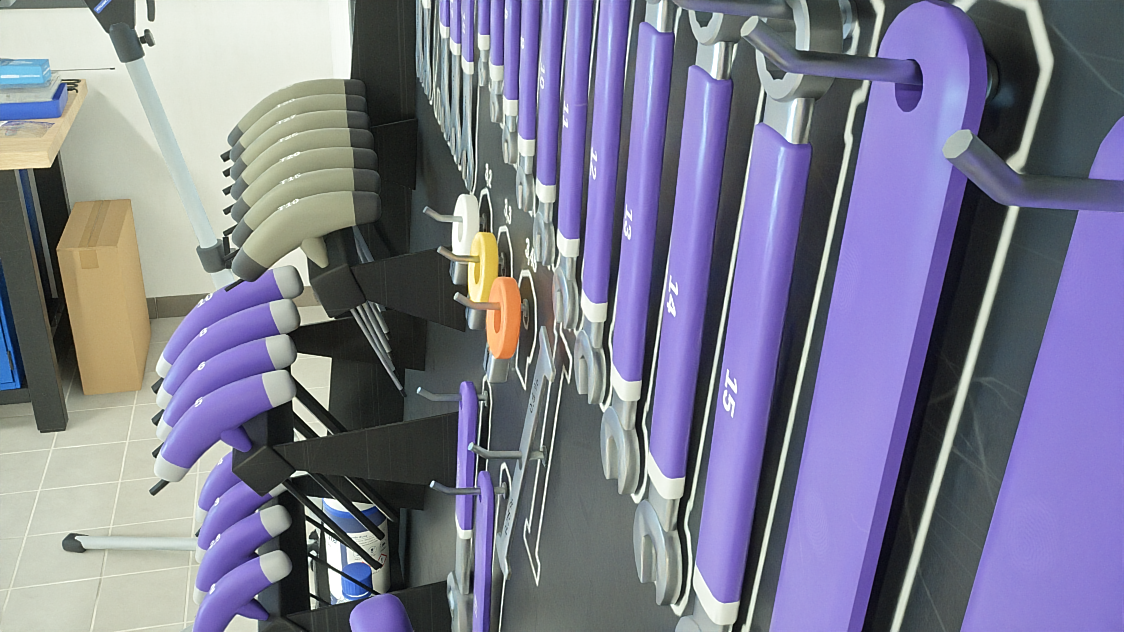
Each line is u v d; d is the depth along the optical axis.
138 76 2.070
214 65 3.680
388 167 0.943
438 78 0.816
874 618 0.235
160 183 3.808
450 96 0.764
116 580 2.746
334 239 0.720
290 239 0.669
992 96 0.192
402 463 0.757
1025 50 0.184
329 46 3.741
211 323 0.836
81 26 3.533
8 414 3.410
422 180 0.912
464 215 0.630
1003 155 0.191
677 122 0.342
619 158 0.399
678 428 0.325
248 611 0.752
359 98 0.858
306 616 0.763
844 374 0.219
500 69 0.574
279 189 0.702
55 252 3.661
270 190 0.707
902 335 0.199
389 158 0.940
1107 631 0.151
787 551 0.249
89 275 3.355
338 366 1.041
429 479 0.768
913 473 0.219
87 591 2.707
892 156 0.198
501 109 0.580
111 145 3.715
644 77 0.330
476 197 0.676
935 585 0.213
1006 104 0.189
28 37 3.511
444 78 0.758
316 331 0.883
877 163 0.203
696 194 0.295
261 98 3.763
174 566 2.798
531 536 0.549
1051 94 0.179
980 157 0.126
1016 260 0.188
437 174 0.831
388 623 0.532
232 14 3.624
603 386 0.415
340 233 0.726
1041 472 0.162
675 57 0.342
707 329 0.322
